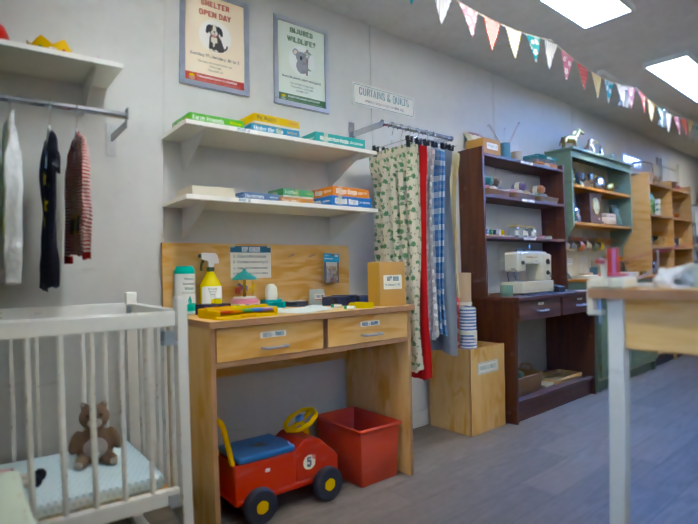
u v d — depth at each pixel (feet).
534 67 11.637
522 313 9.946
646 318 4.030
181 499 4.779
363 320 7.055
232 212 7.603
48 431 5.951
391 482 7.347
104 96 6.483
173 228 7.025
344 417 8.339
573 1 8.448
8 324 3.929
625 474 4.129
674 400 11.128
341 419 8.297
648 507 6.216
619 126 16.534
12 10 5.817
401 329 7.517
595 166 14.985
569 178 12.752
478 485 7.142
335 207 7.646
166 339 4.713
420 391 10.054
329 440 7.738
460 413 9.459
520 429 9.590
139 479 4.859
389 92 9.746
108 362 6.424
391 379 7.891
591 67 11.636
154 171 6.878
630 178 15.081
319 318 6.503
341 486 7.251
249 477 6.192
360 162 9.242
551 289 11.259
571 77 12.270
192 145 6.784
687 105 14.431
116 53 6.588
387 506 6.582
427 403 10.173
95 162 6.397
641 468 7.459
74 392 6.155
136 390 6.212
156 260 6.862
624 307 4.174
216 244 7.311
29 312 5.514
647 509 6.165
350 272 9.013
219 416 7.363
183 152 7.048
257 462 6.272
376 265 7.444
